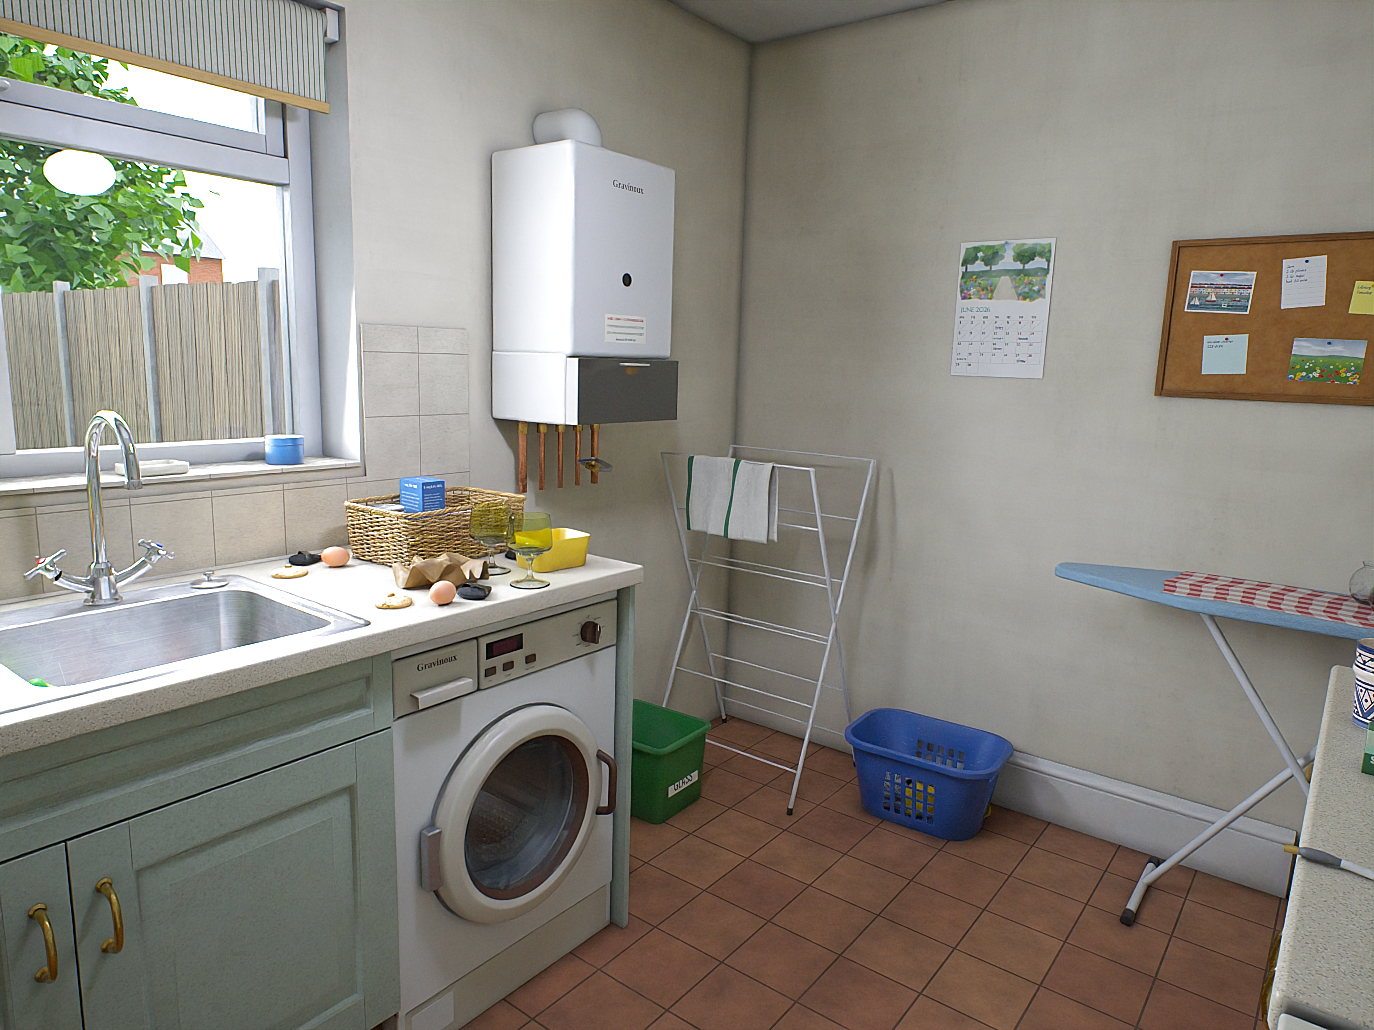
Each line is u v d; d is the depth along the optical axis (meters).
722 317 3.159
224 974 1.385
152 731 1.252
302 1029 1.511
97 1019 1.244
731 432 3.295
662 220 2.385
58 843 1.180
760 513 2.682
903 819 2.687
